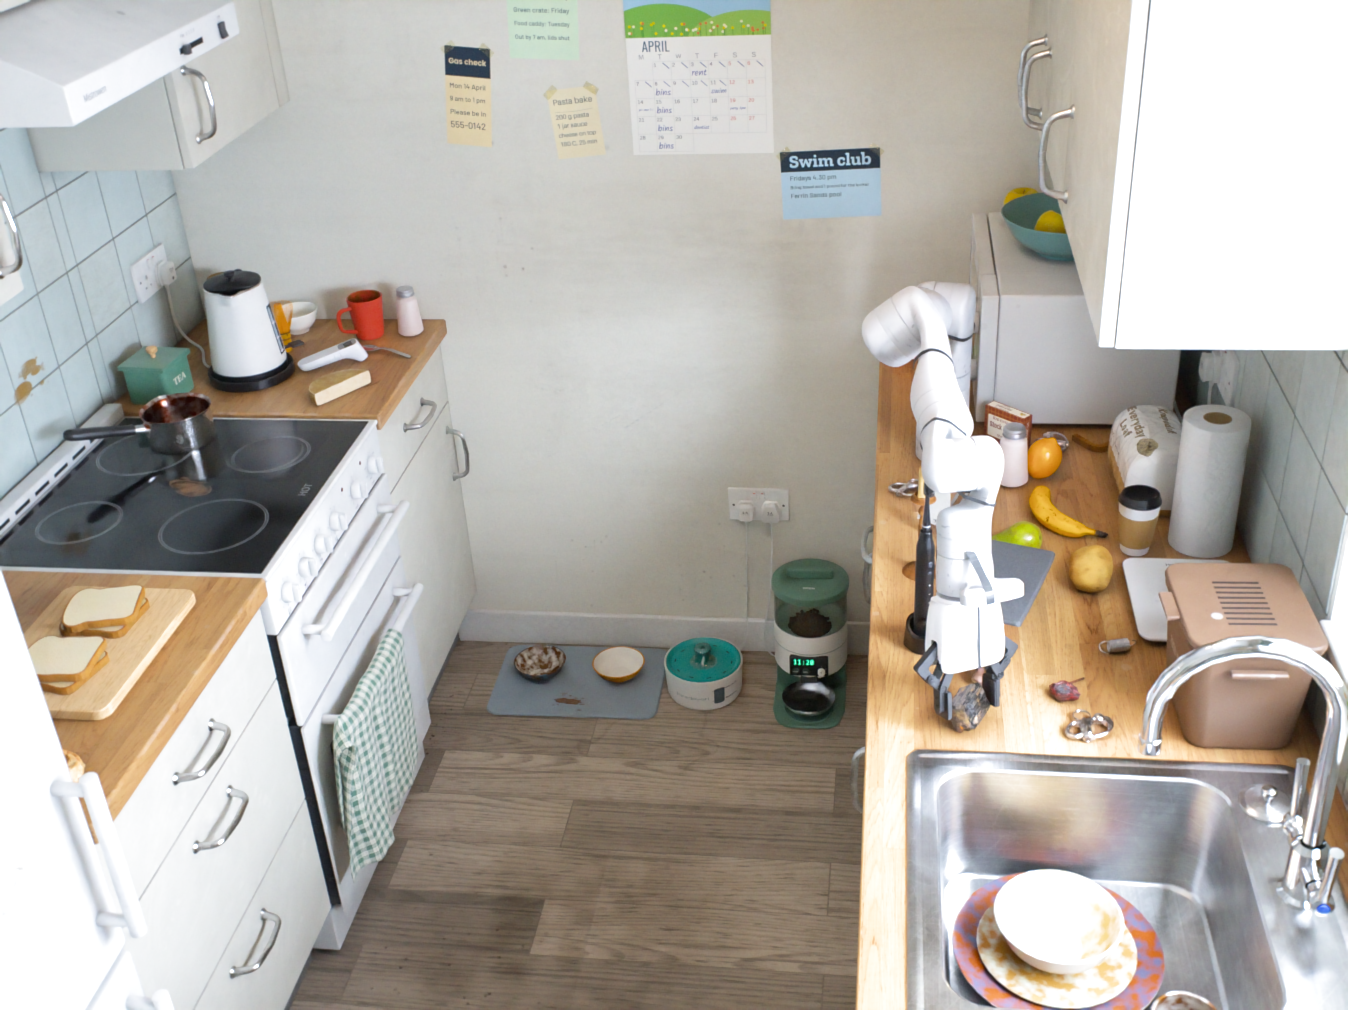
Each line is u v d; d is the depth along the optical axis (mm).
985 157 2993
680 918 2905
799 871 3000
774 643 3660
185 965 2198
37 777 1731
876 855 1763
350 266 3314
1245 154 1654
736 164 3072
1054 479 2539
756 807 3176
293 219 3275
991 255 2764
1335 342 1750
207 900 2265
